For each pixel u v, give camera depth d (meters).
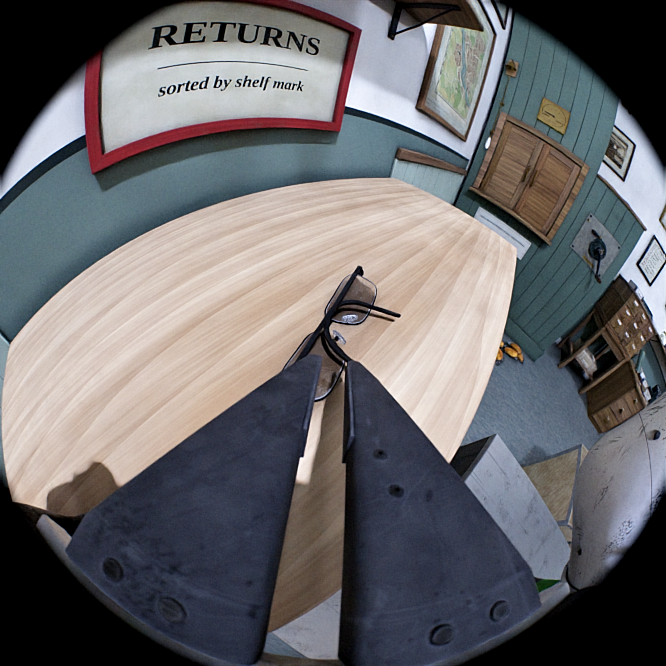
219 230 0.249
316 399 0.128
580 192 0.553
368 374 0.092
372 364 0.162
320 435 0.125
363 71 0.258
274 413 0.059
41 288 0.113
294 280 0.205
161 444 0.098
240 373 0.140
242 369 0.143
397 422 0.063
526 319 1.334
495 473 0.197
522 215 0.997
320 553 0.078
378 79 0.294
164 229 0.244
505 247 0.426
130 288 0.168
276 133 0.301
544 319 1.201
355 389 0.079
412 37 0.176
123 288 0.166
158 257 0.203
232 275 0.198
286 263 0.220
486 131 0.808
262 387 0.070
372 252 0.259
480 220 1.260
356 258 0.244
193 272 0.194
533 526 0.133
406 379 0.158
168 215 0.272
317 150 0.395
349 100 0.320
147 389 0.116
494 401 1.116
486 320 0.219
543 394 1.194
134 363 0.124
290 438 0.051
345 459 0.060
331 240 0.261
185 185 0.259
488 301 0.245
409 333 0.186
